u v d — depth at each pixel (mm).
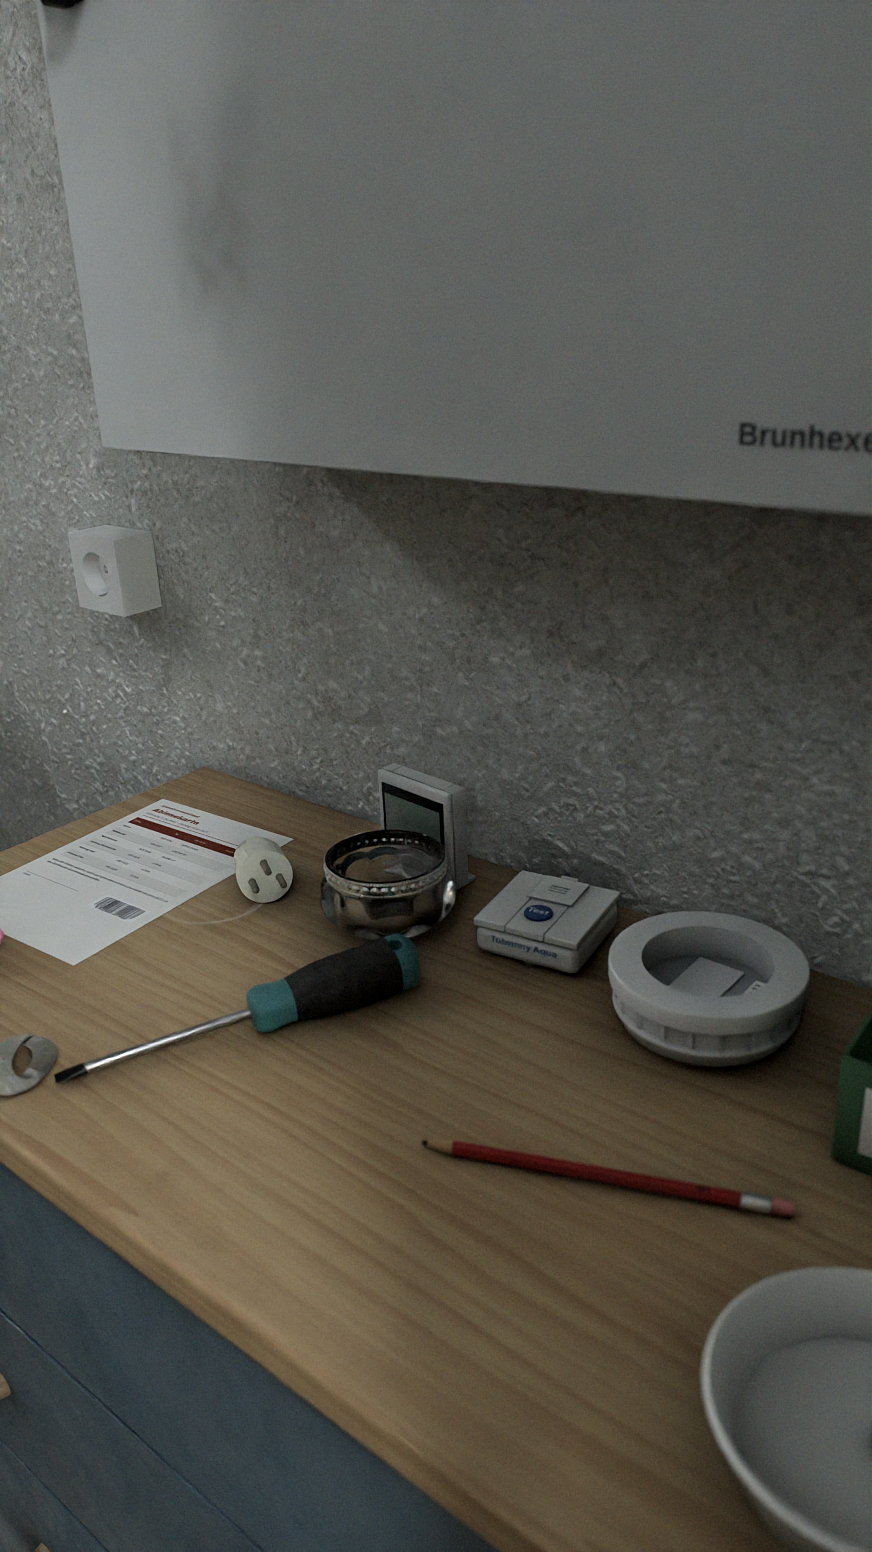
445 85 517
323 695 932
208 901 815
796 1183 542
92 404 1001
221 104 603
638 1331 471
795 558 641
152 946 763
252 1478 553
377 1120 595
